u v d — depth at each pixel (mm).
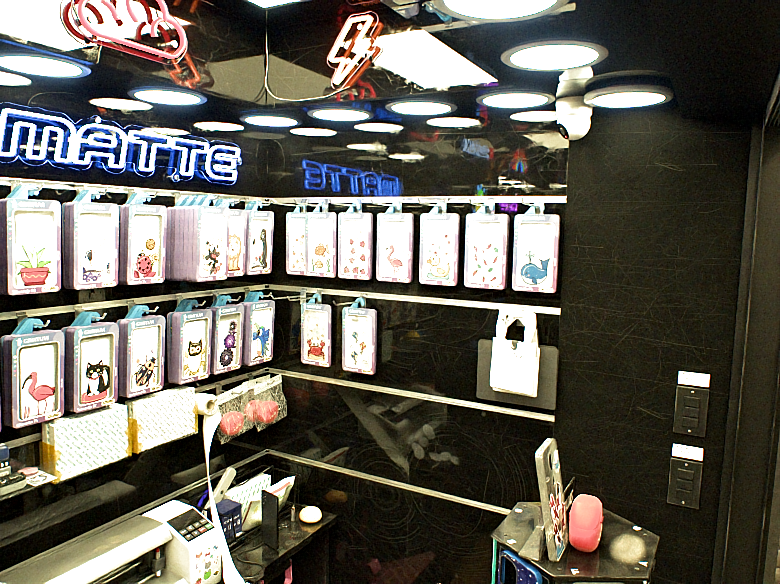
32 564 1301
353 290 1859
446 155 1671
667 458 1458
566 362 1558
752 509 1356
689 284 1402
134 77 1310
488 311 1650
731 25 755
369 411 1869
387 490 1862
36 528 1374
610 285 1489
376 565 1907
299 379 1993
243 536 1754
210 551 1517
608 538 861
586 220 1503
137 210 1479
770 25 749
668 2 687
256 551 1726
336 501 1962
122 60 1251
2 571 1311
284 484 1910
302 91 1586
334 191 1861
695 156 1372
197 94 1467
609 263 1485
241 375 1947
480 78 1348
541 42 1002
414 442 1800
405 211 1748
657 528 1482
